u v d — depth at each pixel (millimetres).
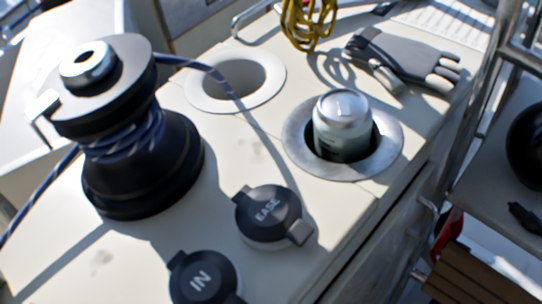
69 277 378
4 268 385
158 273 379
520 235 543
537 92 692
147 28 1295
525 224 534
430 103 479
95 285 374
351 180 422
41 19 976
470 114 460
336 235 393
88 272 381
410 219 584
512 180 589
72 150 390
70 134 313
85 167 399
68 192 432
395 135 450
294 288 368
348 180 422
